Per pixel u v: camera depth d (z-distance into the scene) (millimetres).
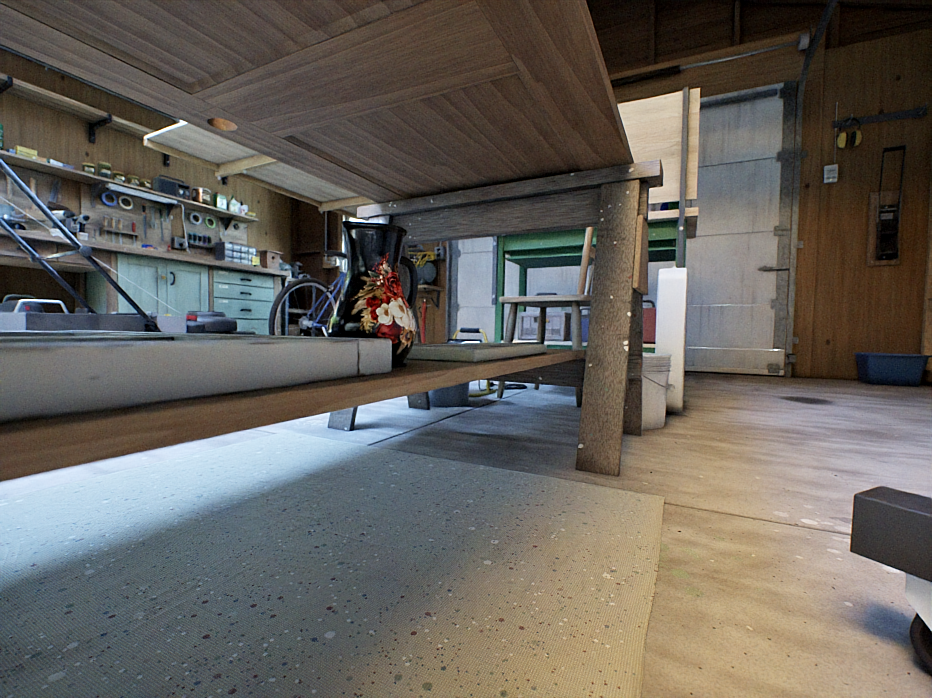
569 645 404
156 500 722
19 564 517
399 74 680
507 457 1016
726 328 3313
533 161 1045
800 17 3145
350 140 945
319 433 1216
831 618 446
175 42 621
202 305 3878
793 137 3078
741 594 488
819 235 3071
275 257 4550
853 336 3003
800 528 659
